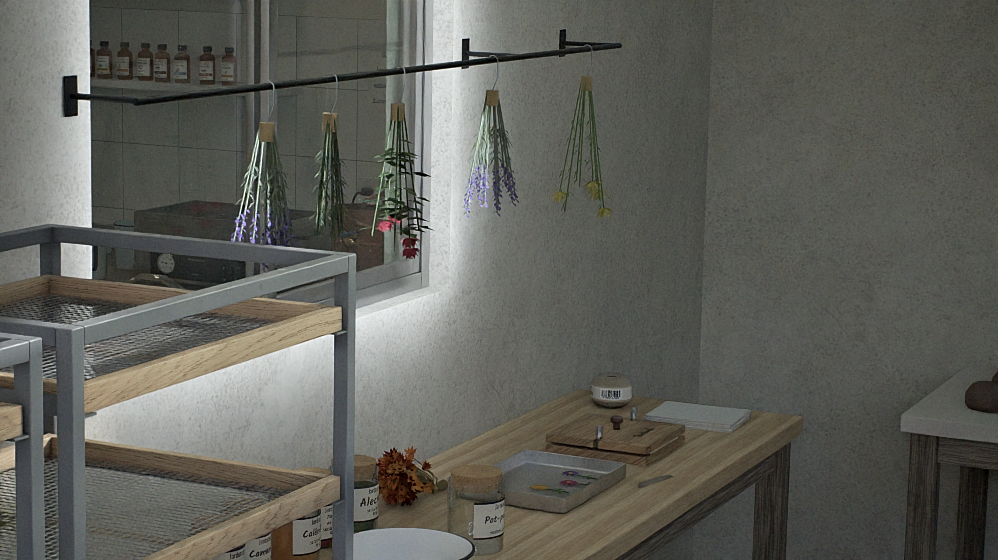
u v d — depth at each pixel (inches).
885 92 214.12
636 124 204.44
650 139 208.08
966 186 211.97
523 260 183.78
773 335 222.80
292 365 150.13
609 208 181.22
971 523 212.31
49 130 122.94
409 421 167.14
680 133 215.37
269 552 138.08
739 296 223.80
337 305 112.09
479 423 178.75
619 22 198.33
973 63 209.97
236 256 114.34
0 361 86.26
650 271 211.30
